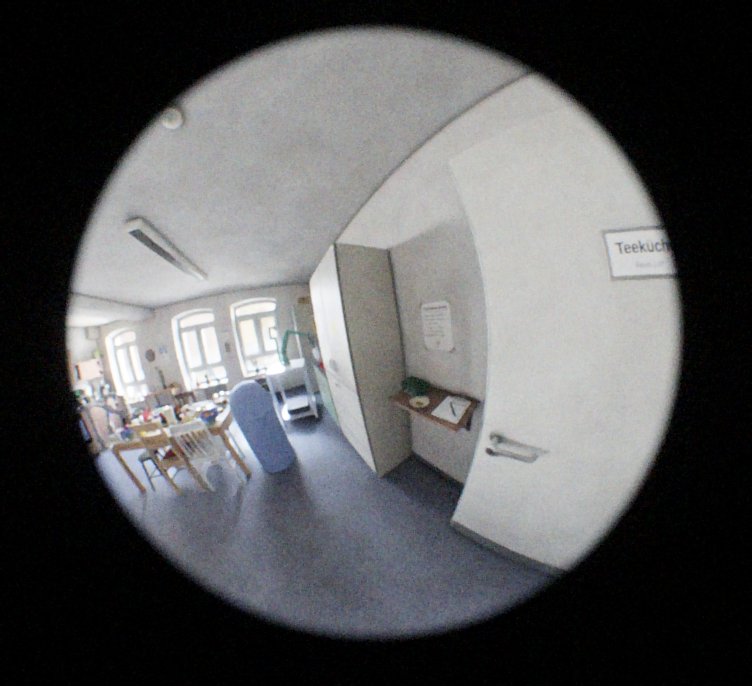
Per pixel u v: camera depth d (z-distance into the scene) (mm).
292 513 664
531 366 267
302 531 526
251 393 1093
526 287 253
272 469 1061
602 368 119
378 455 1039
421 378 1049
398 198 850
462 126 319
